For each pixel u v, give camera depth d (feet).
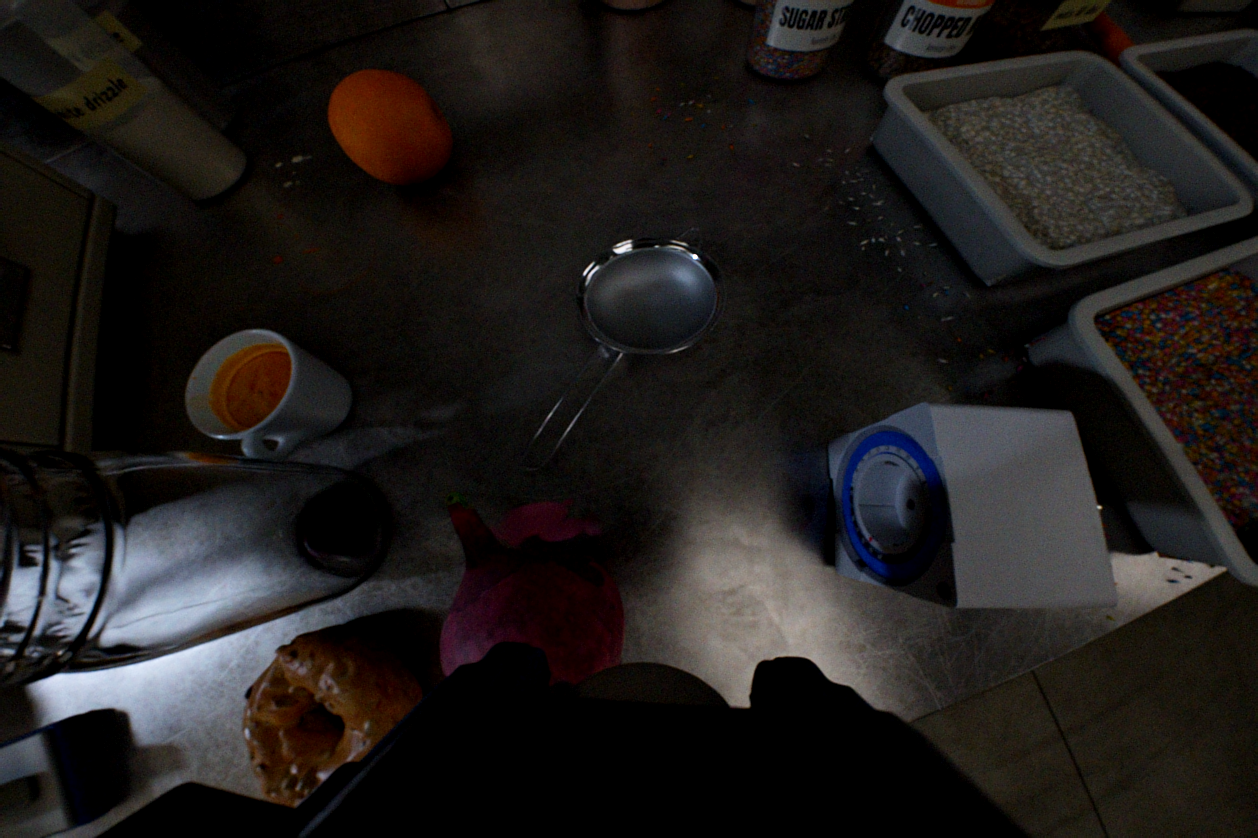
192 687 0.568
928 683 0.521
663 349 0.621
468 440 0.658
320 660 0.489
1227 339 0.559
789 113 0.823
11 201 0.608
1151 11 0.907
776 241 0.730
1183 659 2.806
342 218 0.810
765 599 0.568
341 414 0.654
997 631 0.533
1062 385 0.587
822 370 0.657
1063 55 0.670
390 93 0.612
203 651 0.583
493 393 0.678
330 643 0.509
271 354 0.592
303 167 0.866
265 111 0.943
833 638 0.547
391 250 0.775
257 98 0.964
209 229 0.834
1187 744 2.617
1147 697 2.754
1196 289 0.591
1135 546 0.549
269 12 0.875
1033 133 0.702
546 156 0.821
